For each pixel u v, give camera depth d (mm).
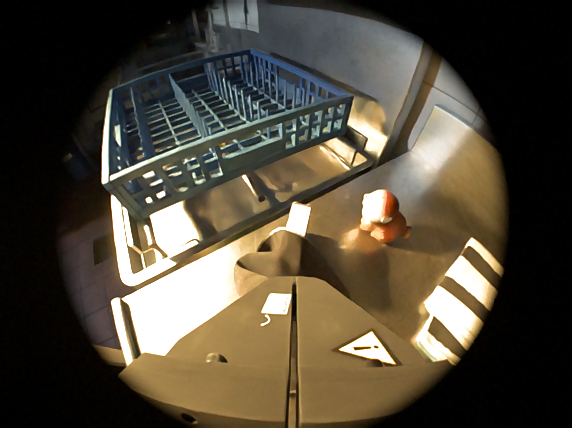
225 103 578
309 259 229
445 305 242
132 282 336
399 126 446
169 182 324
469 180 362
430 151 413
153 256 428
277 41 621
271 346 54
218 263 296
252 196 528
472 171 349
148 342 231
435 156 408
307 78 486
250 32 769
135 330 239
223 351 52
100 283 1106
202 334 59
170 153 292
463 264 267
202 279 282
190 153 308
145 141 364
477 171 340
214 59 605
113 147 347
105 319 984
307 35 505
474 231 324
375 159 526
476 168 339
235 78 690
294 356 162
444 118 353
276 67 573
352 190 380
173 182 379
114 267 1171
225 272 288
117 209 433
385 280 279
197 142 306
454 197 371
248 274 183
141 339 233
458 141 350
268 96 583
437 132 380
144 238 332
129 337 226
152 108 579
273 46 652
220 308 259
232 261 298
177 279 281
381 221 273
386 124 448
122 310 244
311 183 554
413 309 254
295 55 587
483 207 355
